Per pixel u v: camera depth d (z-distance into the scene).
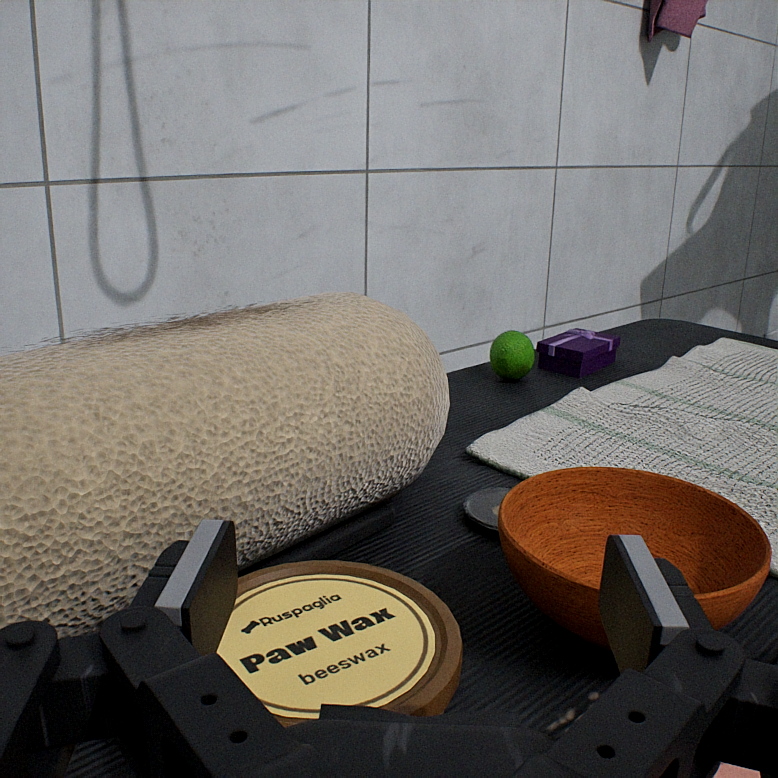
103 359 0.315
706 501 0.373
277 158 0.658
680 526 0.381
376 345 0.400
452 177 0.805
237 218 0.647
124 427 0.295
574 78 0.901
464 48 0.771
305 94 0.661
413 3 0.714
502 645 0.342
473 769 0.105
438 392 0.425
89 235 0.566
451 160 0.798
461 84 0.781
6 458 0.263
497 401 0.653
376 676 0.235
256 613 0.265
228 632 0.254
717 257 1.269
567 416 0.606
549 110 0.884
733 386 0.687
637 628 0.147
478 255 0.862
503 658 0.333
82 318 0.578
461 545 0.426
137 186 0.581
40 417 0.278
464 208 0.829
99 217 0.568
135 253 0.594
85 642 0.136
